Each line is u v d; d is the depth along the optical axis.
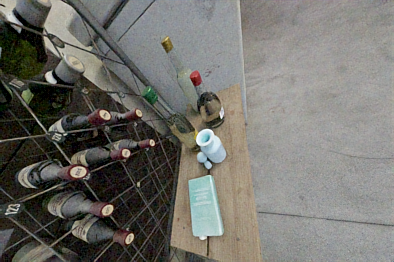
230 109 0.425
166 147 0.875
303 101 0.721
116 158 0.289
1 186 0.280
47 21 0.413
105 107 0.514
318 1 0.941
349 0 0.814
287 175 0.625
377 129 0.525
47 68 0.369
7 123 0.296
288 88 0.799
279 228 0.564
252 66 1.036
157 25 0.362
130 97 0.690
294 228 0.539
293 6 1.057
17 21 0.202
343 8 0.815
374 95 0.571
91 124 0.266
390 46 0.610
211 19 0.343
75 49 0.477
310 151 0.614
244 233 0.271
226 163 0.356
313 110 0.677
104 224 0.303
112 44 0.325
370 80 0.600
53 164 0.232
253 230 0.265
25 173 0.233
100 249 0.441
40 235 0.322
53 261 0.228
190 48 0.413
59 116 0.381
